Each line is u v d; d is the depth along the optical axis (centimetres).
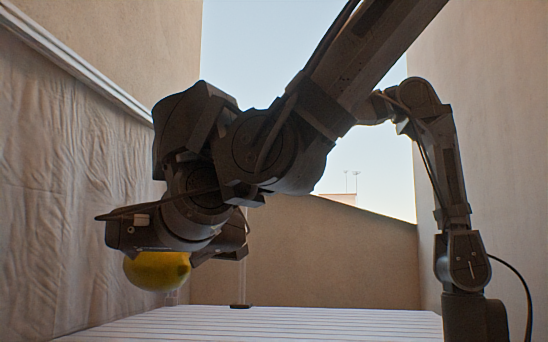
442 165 67.9
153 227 40.5
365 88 31.4
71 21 108.5
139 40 148.5
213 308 128.4
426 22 30.7
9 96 73.6
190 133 35.1
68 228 86.9
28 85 77.9
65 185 86.3
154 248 41.9
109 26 127.8
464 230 65.9
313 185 34.0
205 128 33.8
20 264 75.1
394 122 73.1
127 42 139.4
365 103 70.7
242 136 31.1
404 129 74.9
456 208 65.8
